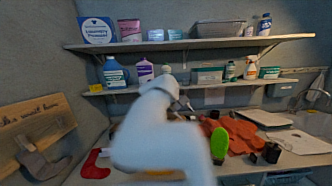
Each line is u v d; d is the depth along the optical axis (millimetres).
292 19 863
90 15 773
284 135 734
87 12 766
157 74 947
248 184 584
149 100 251
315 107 1160
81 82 718
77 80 685
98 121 855
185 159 138
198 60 927
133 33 765
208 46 804
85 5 752
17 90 391
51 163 449
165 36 849
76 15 745
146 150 142
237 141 708
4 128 338
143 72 747
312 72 1031
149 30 772
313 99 1076
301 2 826
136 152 142
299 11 846
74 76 665
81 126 674
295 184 740
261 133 785
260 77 858
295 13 849
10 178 349
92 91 710
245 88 1045
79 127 657
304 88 1086
